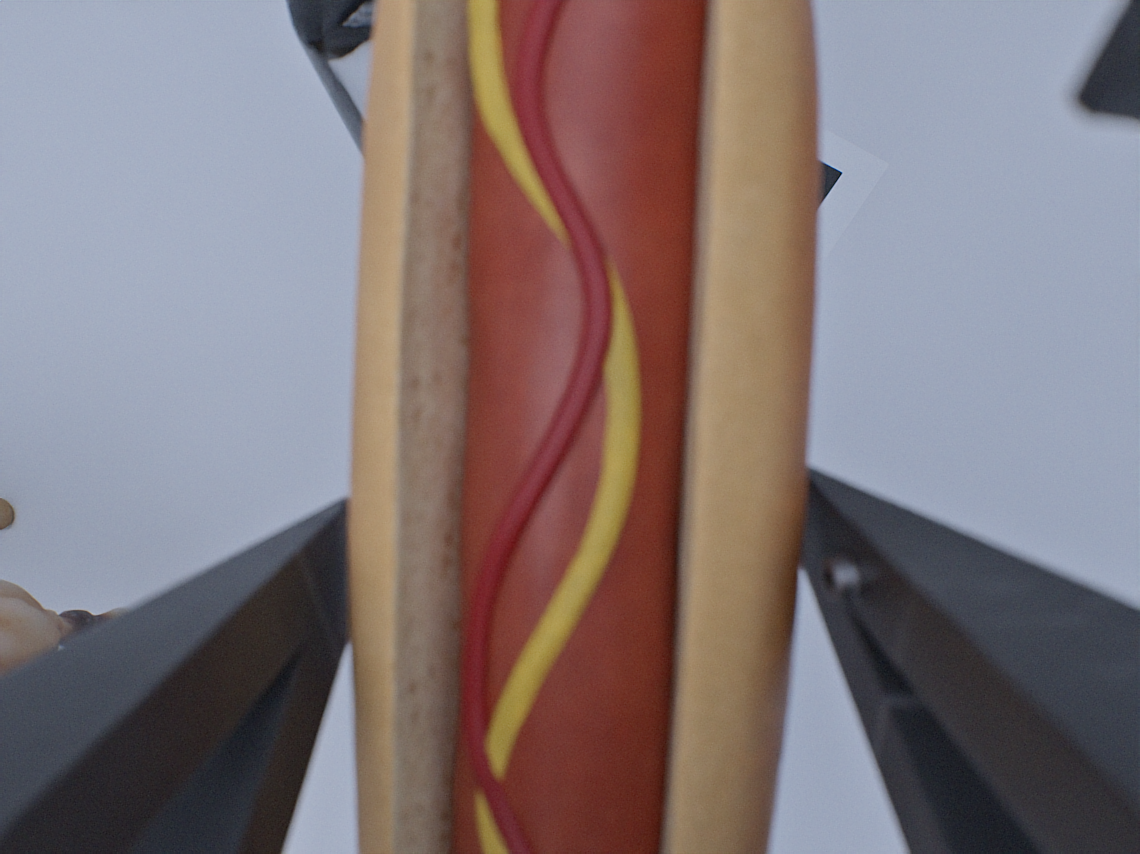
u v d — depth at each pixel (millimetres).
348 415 277
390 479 81
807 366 80
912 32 299
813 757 242
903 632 69
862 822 236
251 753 78
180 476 275
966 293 273
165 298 292
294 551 84
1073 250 275
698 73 77
